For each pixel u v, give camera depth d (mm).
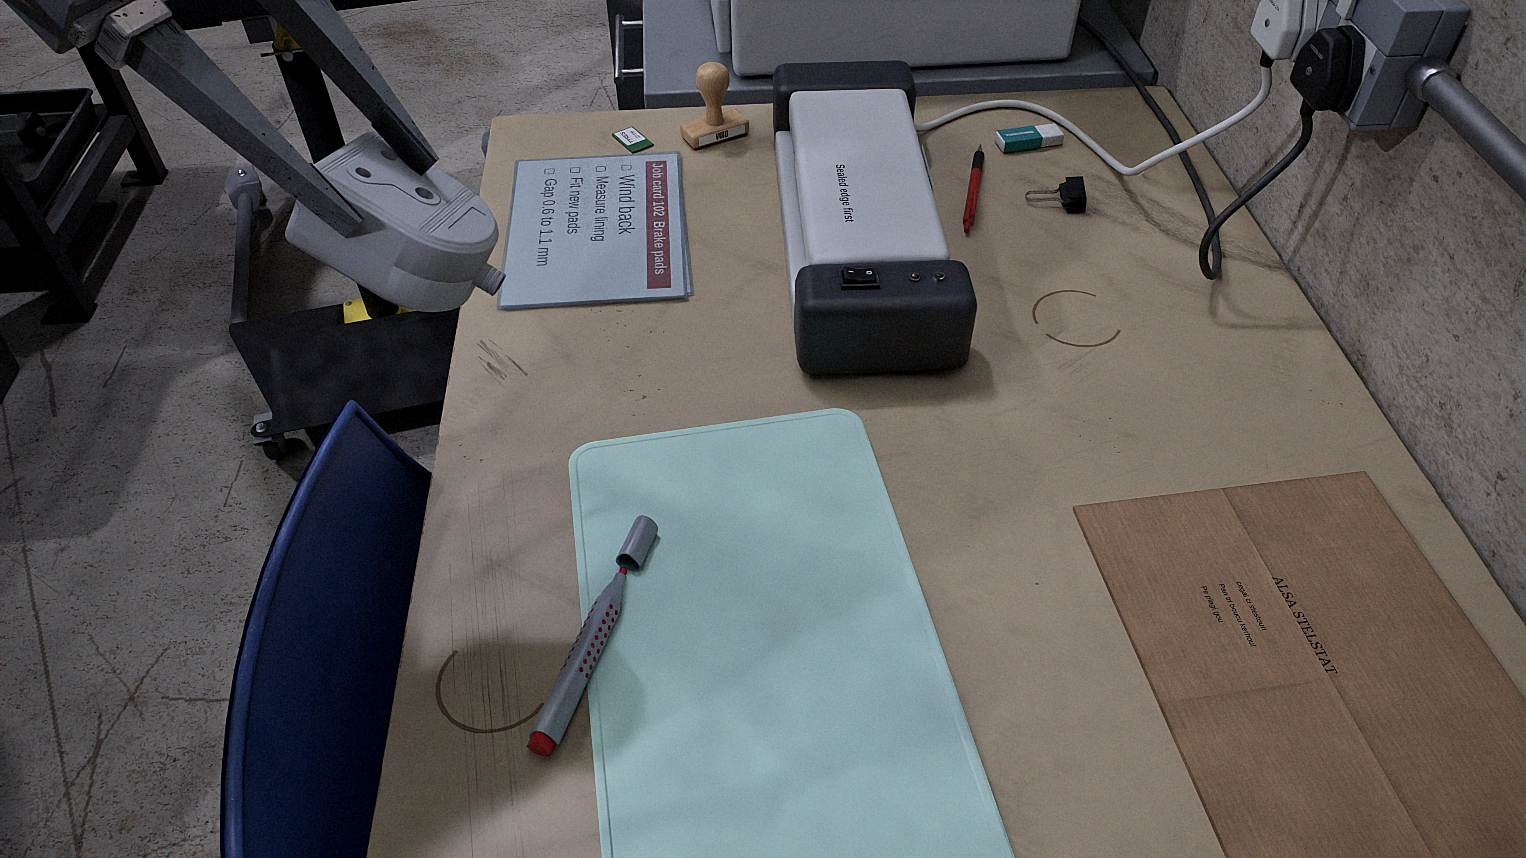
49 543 1635
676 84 1117
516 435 774
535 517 722
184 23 1245
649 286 882
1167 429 777
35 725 1427
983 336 847
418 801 586
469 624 664
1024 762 601
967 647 652
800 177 874
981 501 731
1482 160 687
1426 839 567
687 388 807
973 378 814
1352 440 770
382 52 2691
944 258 800
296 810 586
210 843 1318
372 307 1814
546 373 818
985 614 669
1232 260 913
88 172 2033
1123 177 999
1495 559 698
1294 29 775
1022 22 1103
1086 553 701
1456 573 690
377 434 736
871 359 793
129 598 1566
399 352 1730
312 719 632
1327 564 690
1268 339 844
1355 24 730
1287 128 908
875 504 727
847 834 571
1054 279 896
